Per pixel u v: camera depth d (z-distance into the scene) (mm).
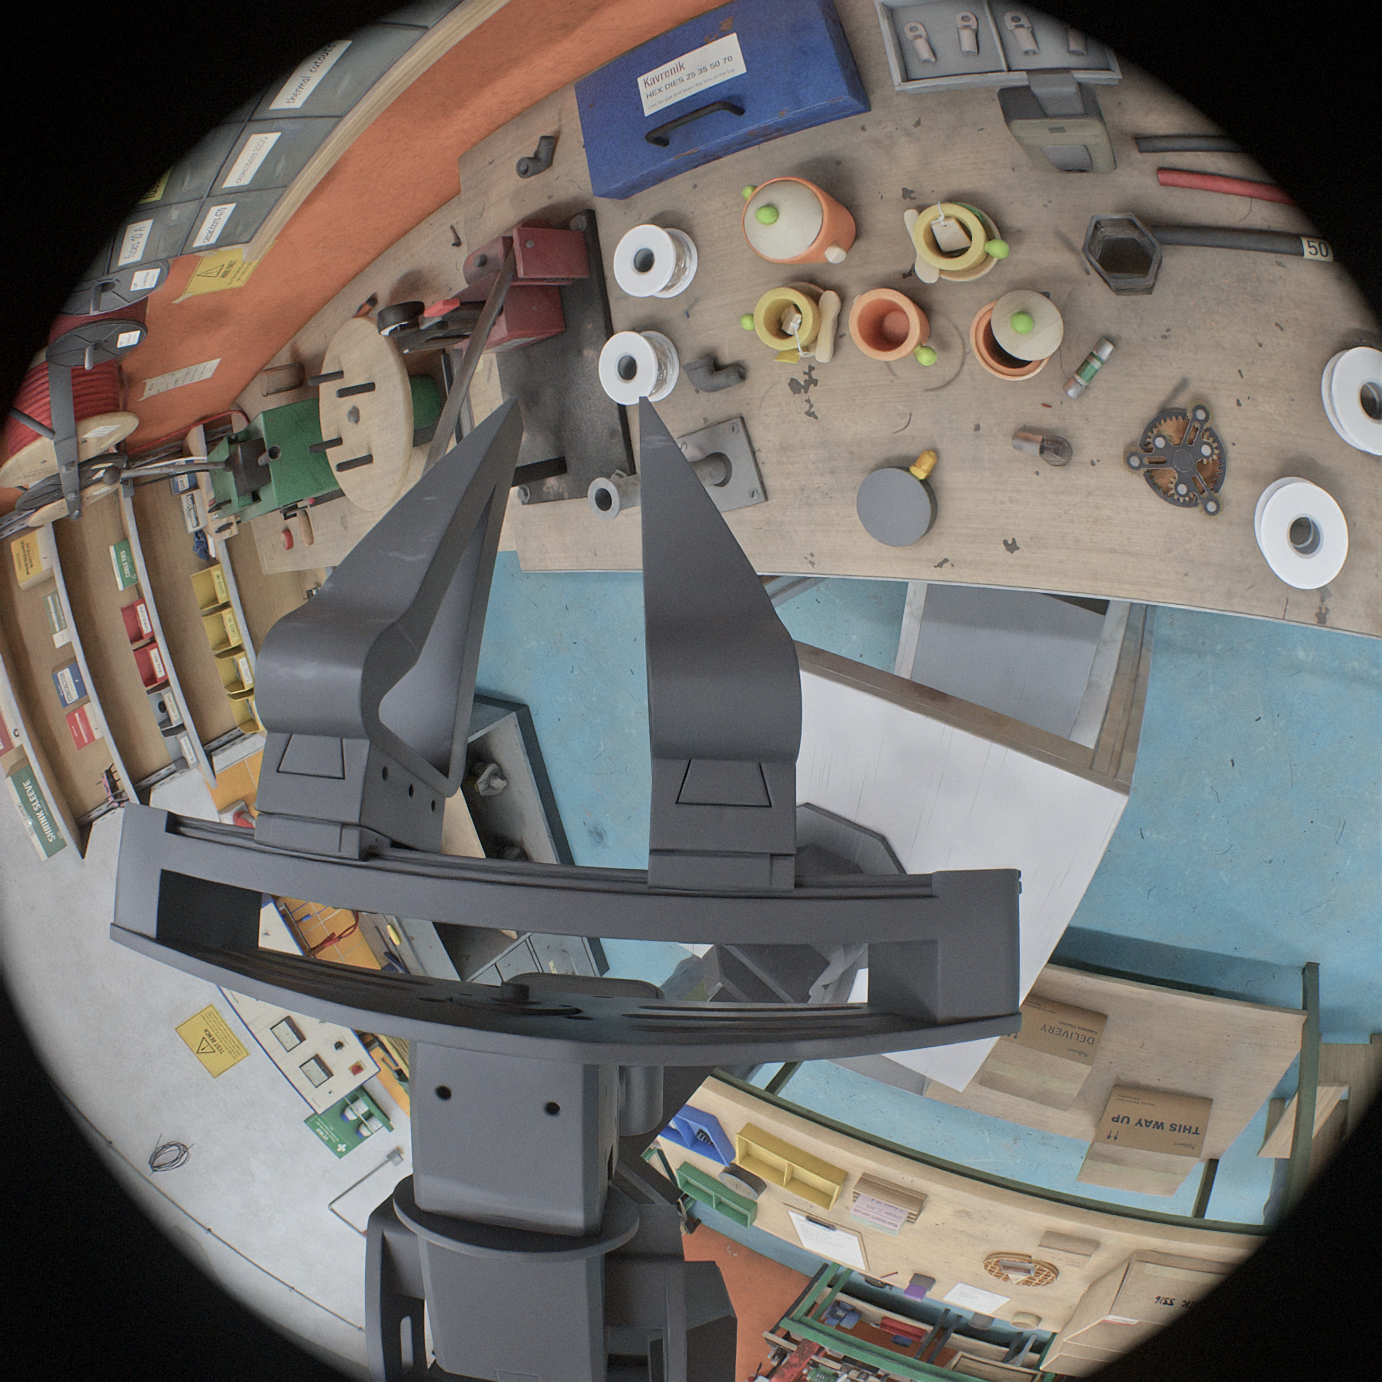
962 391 454
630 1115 150
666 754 91
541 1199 76
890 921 88
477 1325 66
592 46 427
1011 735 538
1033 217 354
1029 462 447
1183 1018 1224
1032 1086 1372
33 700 1407
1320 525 298
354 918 2628
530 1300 69
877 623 1575
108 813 1685
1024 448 432
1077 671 1083
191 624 1938
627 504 512
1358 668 890
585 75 473
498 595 2421
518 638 2449
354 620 91
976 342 393
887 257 434
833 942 87
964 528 502
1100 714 1179
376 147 520
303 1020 2248
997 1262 953
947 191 379
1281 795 1090
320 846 84
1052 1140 1886
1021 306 350
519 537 824
